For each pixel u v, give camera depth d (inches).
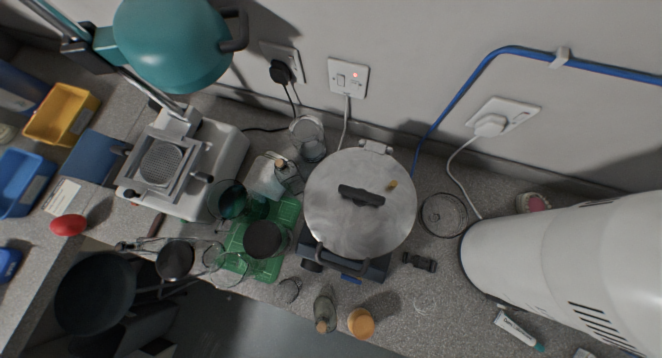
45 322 39.73
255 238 16.41
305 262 17.53
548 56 10.16
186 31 10.59
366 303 19.61
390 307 19.46
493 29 10.29
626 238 8.39
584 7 8.58
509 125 15.45
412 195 14.41
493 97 13.78
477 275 17.45
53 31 23.69
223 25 12.23
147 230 21.94
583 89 11.66
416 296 19.59
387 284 19.92
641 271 7.81
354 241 13.64
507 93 13.35
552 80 11.72
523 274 12.72
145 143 18.39
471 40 11.07
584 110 12.82
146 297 51.21
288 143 23.61
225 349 50.82
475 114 15.57
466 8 9.84
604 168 17.02
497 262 14.82
